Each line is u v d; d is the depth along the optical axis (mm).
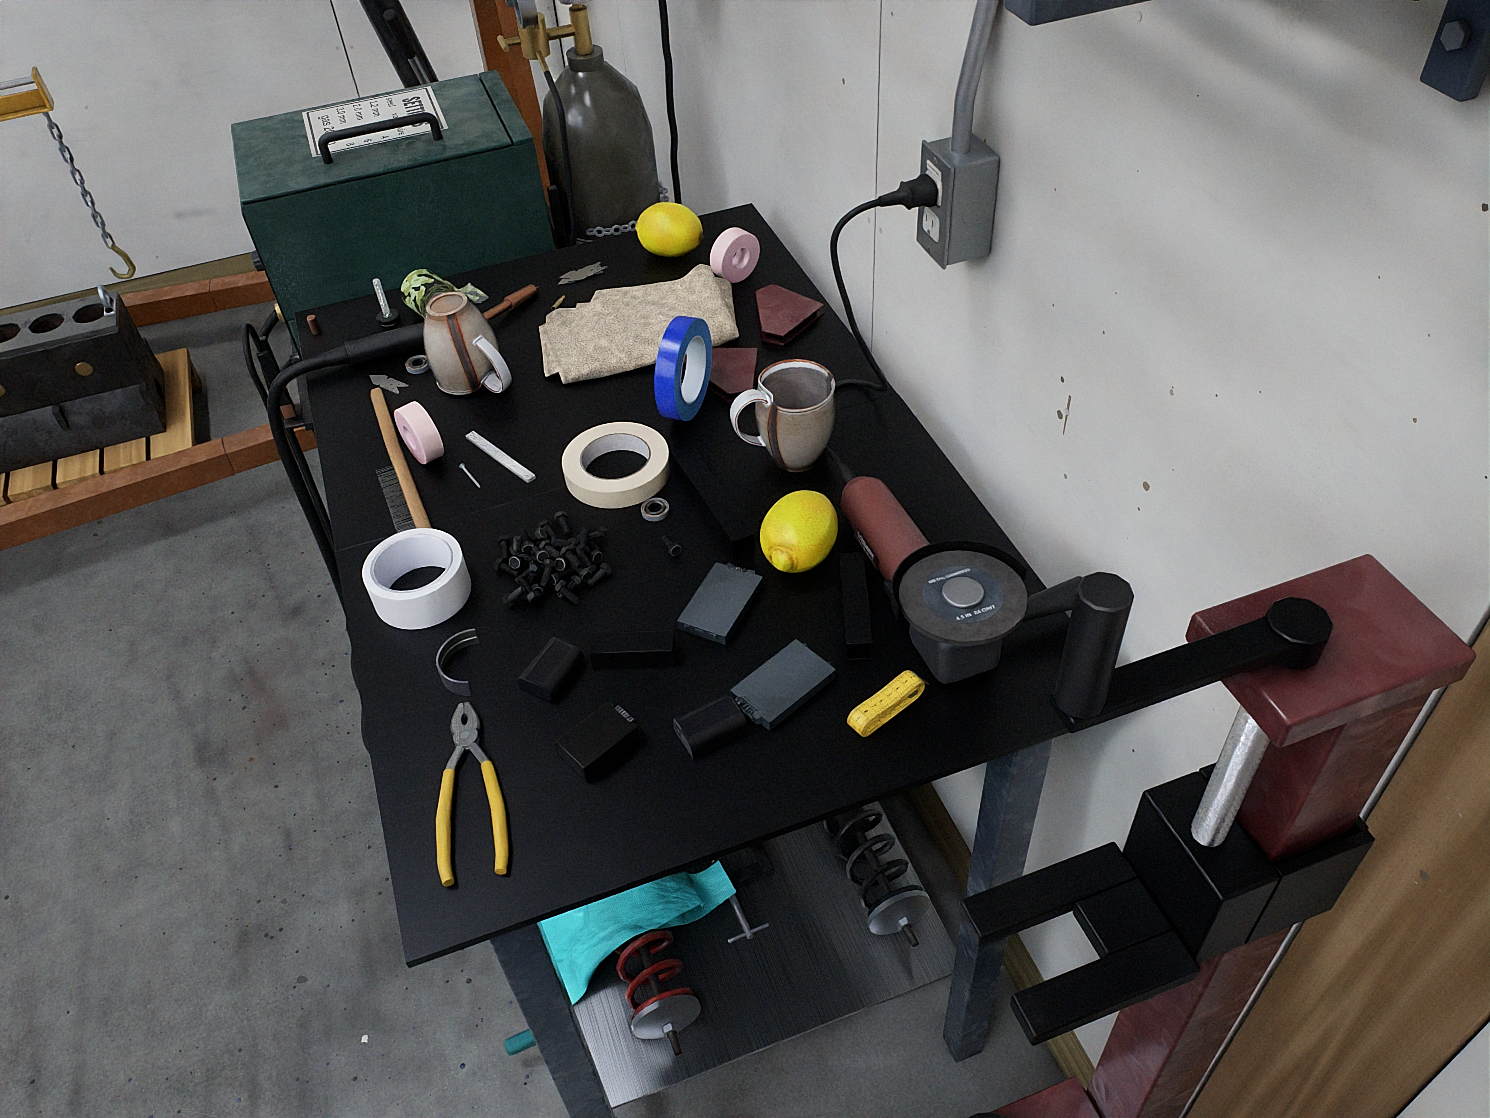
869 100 1338
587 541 1233
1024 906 782
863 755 1050
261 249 1684
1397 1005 902
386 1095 1711
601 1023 1558
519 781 1051
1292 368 807
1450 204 650
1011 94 1048
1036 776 1184
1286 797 683
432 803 1040
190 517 2614
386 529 1291
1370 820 869
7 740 2207
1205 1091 1257
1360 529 790
